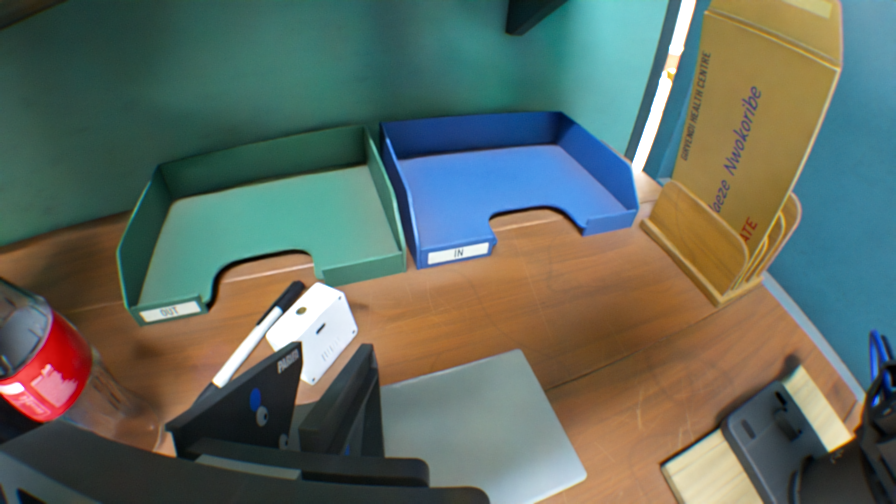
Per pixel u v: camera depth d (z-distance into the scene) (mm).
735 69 198
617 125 523
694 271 293
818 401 188
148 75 273
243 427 85
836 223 291
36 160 258
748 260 247
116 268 269
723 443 177
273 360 111
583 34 404
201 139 340
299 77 340
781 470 148
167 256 267
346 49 338
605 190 374
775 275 387
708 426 195
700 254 289
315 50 328
